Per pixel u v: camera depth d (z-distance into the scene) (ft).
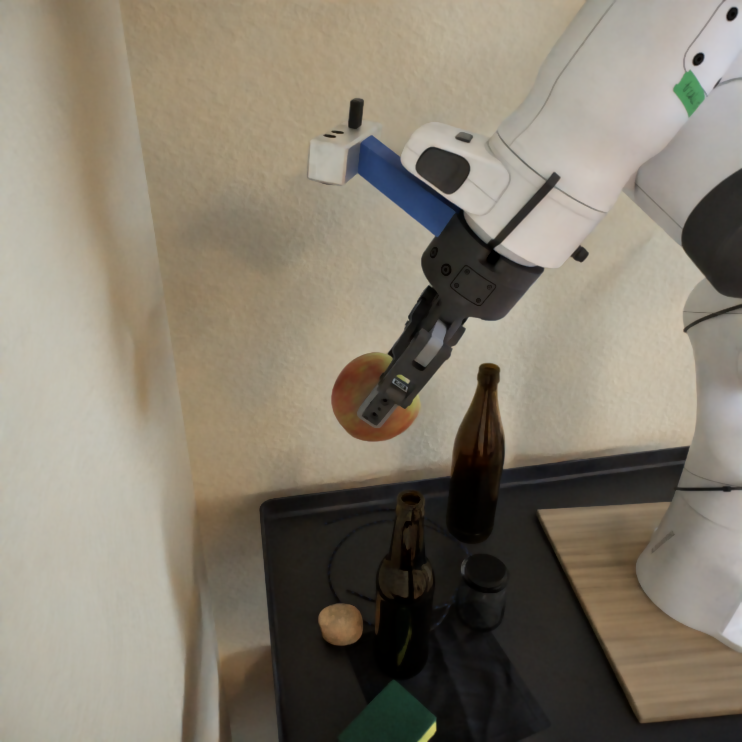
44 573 0.846
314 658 2.201
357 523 2.810
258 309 2.511
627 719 2.025
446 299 1.342
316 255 2.453
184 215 2.271
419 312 1.434
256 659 3.537
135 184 1.931
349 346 2.684
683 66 1.011
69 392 1.036
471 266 1.290
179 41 2.005
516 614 2.384
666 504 2.907
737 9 0.972
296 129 2.211
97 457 1.181
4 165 0.829
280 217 2.350
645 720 2.001
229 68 2.073
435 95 2.257
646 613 2.354
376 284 2.569
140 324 1.798
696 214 1.162
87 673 1.000
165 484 2.011
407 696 1.981
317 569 2.565
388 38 2.133
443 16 2.136
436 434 3.024
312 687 2.103
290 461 2.913
